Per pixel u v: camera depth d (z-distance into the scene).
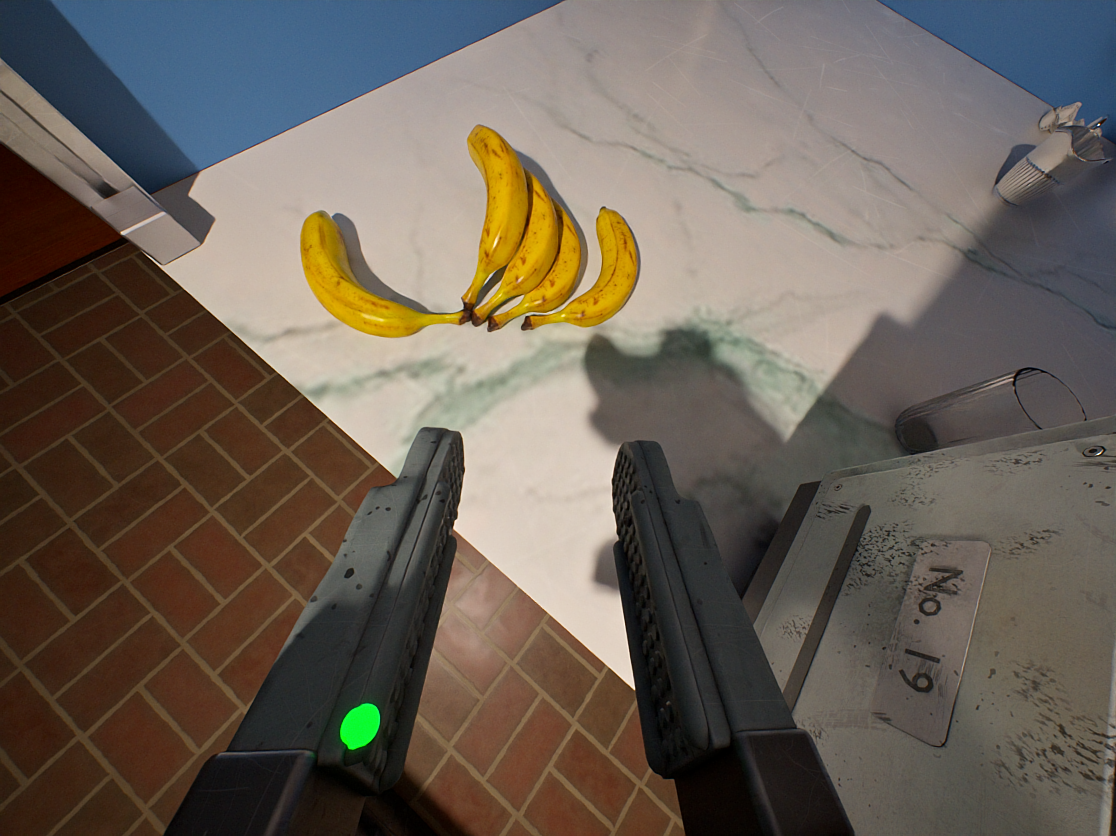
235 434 1.036
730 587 0.069
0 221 1.137
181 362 1.079
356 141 0.388
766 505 0.320
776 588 0.212
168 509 0.949
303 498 1.008
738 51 0.576
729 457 0.330
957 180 0.549
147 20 0.268
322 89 0.379
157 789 0.776
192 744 0.807
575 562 0.279
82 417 0.990
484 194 0.391
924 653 0.125
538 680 0.950
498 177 0.283
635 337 0.359
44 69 0.248
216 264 0.315
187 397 1.049
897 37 0.685
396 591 0.061
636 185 0.433
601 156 0.441
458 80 0.447
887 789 0.109
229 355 1.108
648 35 0.550
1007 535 0.128
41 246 1.130
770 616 0.197
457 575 1.003
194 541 0.935
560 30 0.518
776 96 0.549
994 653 0.110
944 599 0.131
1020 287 0.484
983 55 0.696
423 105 0.422
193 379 1.068
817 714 0.141
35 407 0.980
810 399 0.367
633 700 0.968
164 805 0.769
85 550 0.893
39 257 1.118
